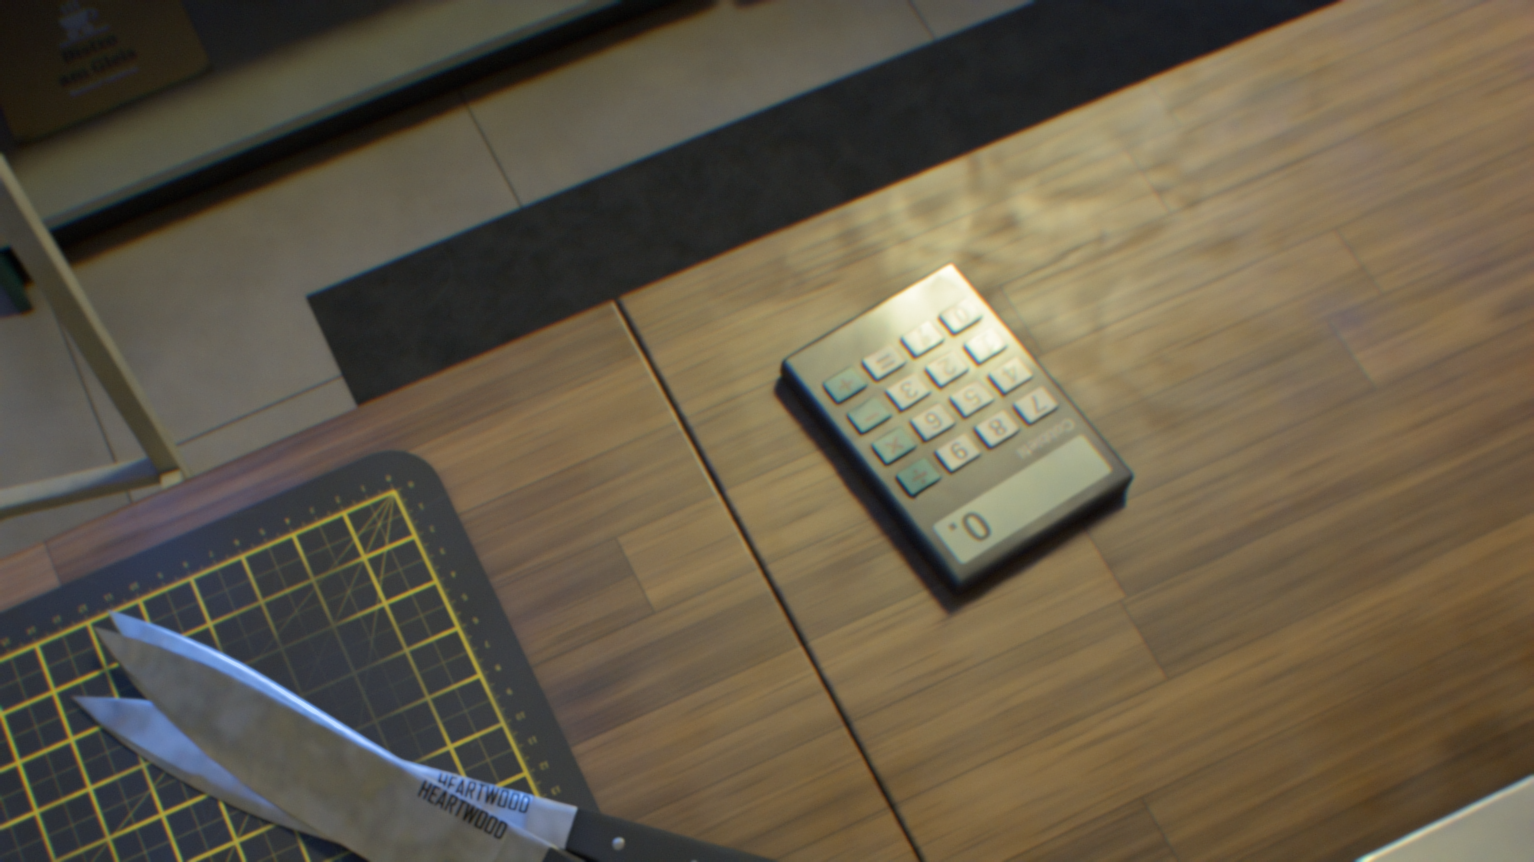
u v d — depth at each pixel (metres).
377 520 0.643
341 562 0.639
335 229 1.786
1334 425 0.638
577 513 0.643
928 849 0.595
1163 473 0.635
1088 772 0.600
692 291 0.671
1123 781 0.598
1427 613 0.612
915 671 0.616
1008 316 0.660
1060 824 0.595
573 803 0.604
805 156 1.779
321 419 1.714
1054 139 0.685
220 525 0.646
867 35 1.829
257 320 1.756
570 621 0.629
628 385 0.659
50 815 0.613
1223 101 0.687
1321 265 0.660
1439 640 0.609
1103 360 0.652
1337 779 0.594
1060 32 1.813
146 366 1.745
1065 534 0.630
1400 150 0.675
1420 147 0.675
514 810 0.597
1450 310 0.651
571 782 0.606
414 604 0.632
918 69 1.807
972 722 0.608
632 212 1.768
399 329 1.738
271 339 1.747
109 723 0.621
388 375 1.721
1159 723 0.604
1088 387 0.649
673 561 0.635
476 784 0.600
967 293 0.651
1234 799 0.594
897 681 0.615
